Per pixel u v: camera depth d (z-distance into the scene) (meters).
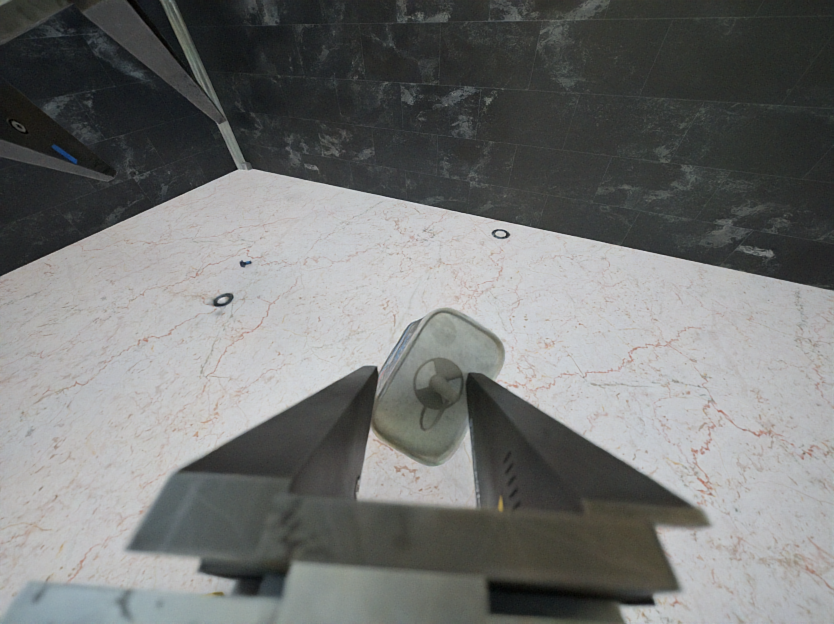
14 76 0.459
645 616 0.209
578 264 0.483
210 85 0.678
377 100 0.534
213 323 0.417
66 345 0.397
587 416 0.309
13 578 0.233
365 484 0.271
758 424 0.298
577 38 0.370
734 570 0.224
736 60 0.327
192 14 0.584
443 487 0.268
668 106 0.374
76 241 0.577
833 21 0.286
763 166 0.372
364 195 0.680
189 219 0.627
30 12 0.119
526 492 0.063
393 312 0.421
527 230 0.558
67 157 0.192
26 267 0.524
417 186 0.616
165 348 0.388
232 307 0.438
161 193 0.675
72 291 0.474
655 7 0.327
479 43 0.416
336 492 0.072
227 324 0.414
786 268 0.431
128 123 0.590
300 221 0.607
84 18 0.501
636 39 0.349
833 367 0.339
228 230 0.591
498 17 0.390
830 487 0.259
